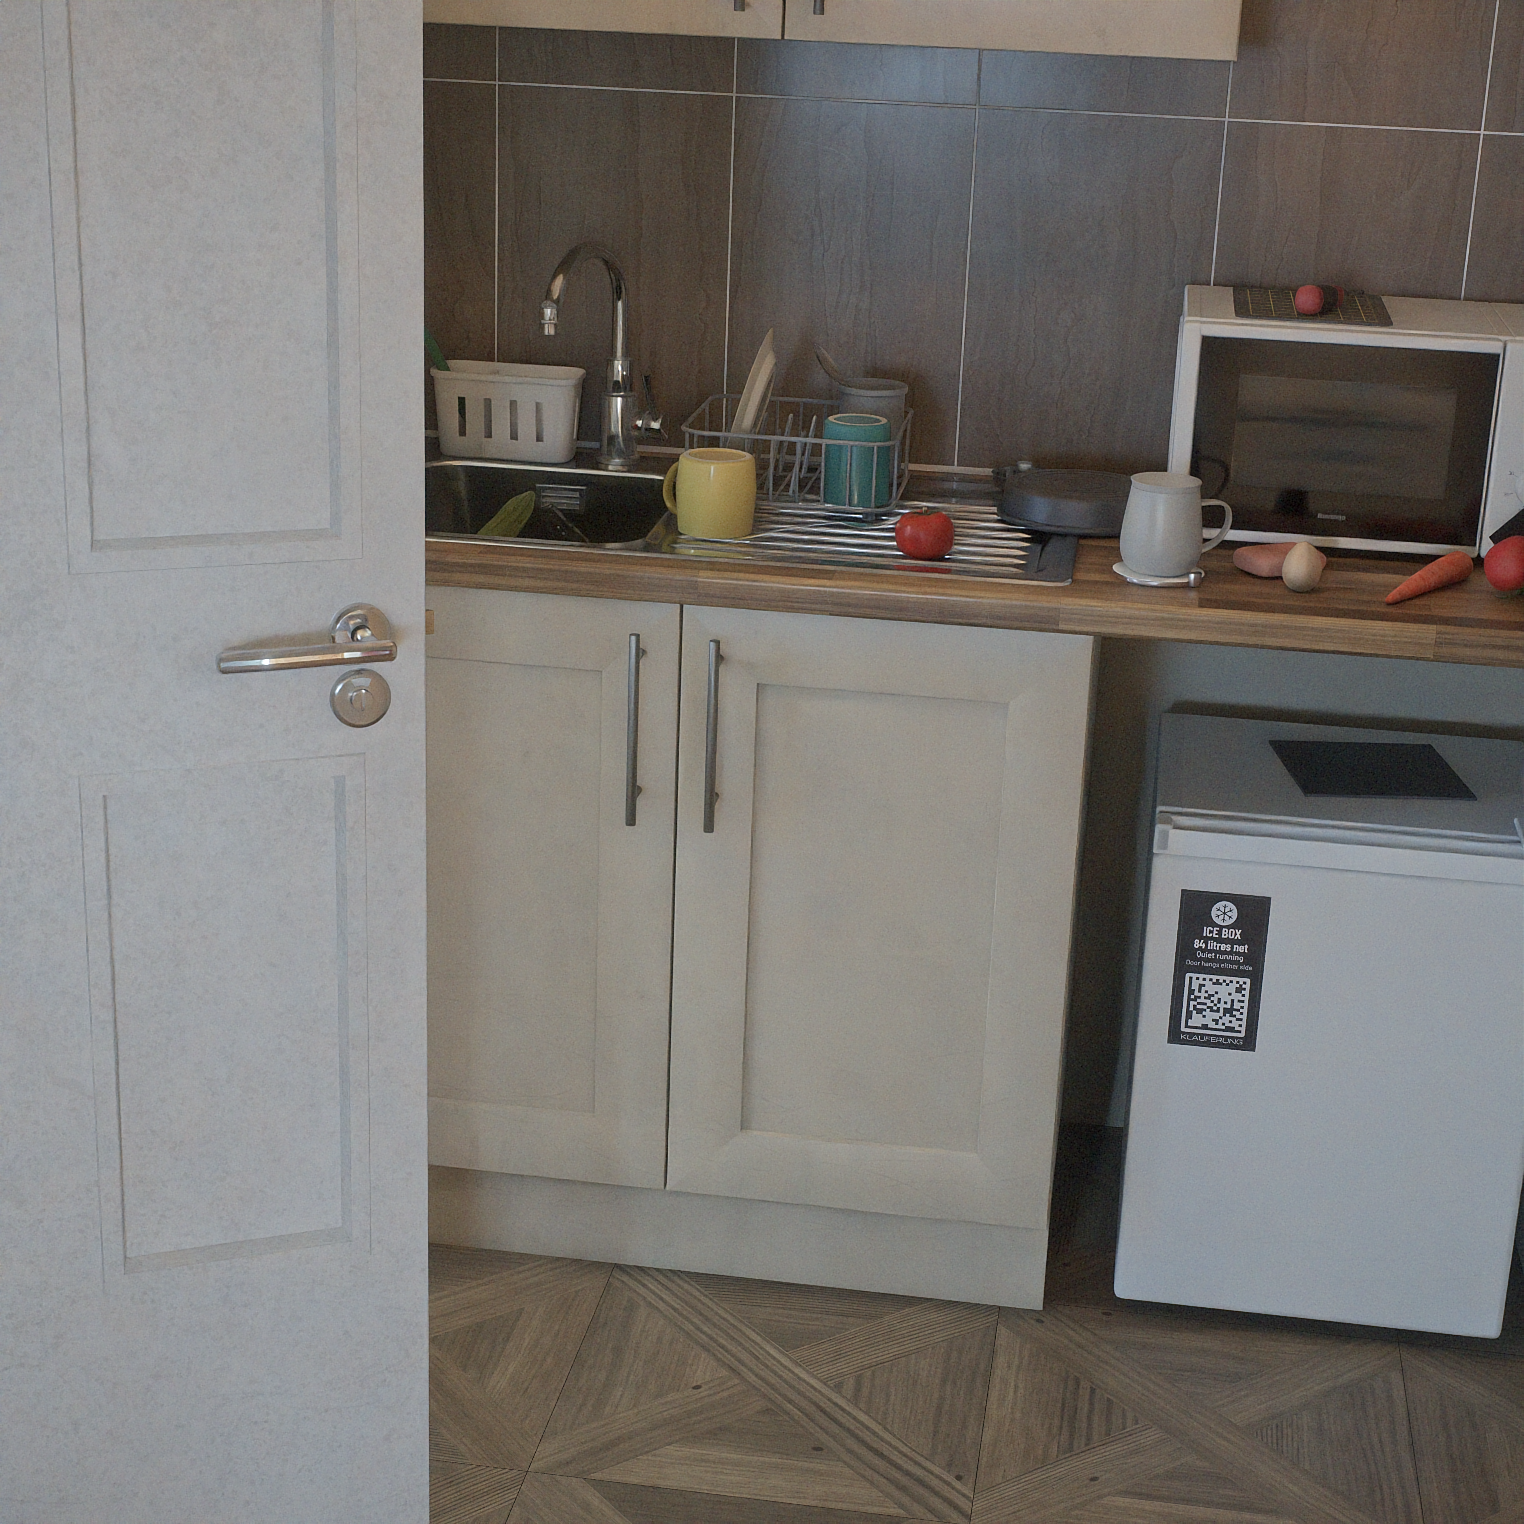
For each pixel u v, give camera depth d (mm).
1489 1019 2938
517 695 2935
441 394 3290
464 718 2954
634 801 2903
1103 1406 2945
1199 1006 2985
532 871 2999
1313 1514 2763
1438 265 3195
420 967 2311
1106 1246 3294
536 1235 3212
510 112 3309
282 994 2292
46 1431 2321
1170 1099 3026
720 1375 2977
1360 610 2778
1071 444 3331
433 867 3016
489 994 3056
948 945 2950
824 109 3249
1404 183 3172
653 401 3255
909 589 2804
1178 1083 3018
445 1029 3079
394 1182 2368
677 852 2957
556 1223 3203
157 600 2126
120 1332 2317
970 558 2945
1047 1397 2959
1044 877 2900
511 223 3352
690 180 3301
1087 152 3217
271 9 2033
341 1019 2312
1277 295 3129
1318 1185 3031
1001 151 3232
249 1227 2351
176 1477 2382
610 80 3278
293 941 2281
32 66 1966
